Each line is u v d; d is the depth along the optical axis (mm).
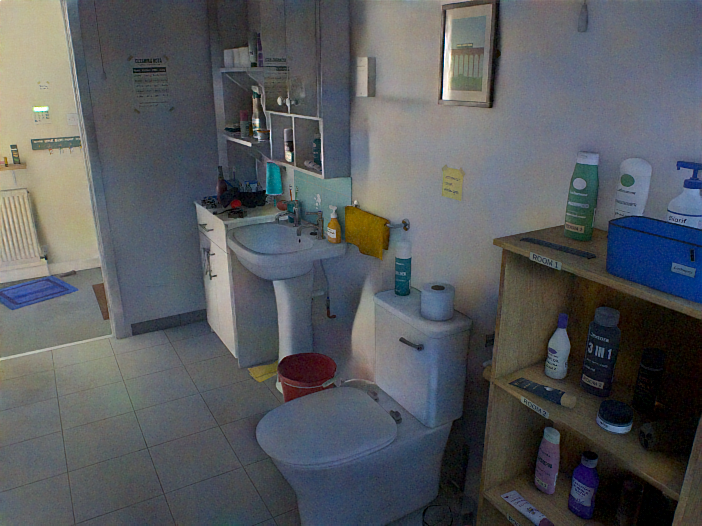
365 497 1891
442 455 2054
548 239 1283
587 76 1322
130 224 3299
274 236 2861
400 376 1978
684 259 921
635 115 1233
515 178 1582
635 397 1260
